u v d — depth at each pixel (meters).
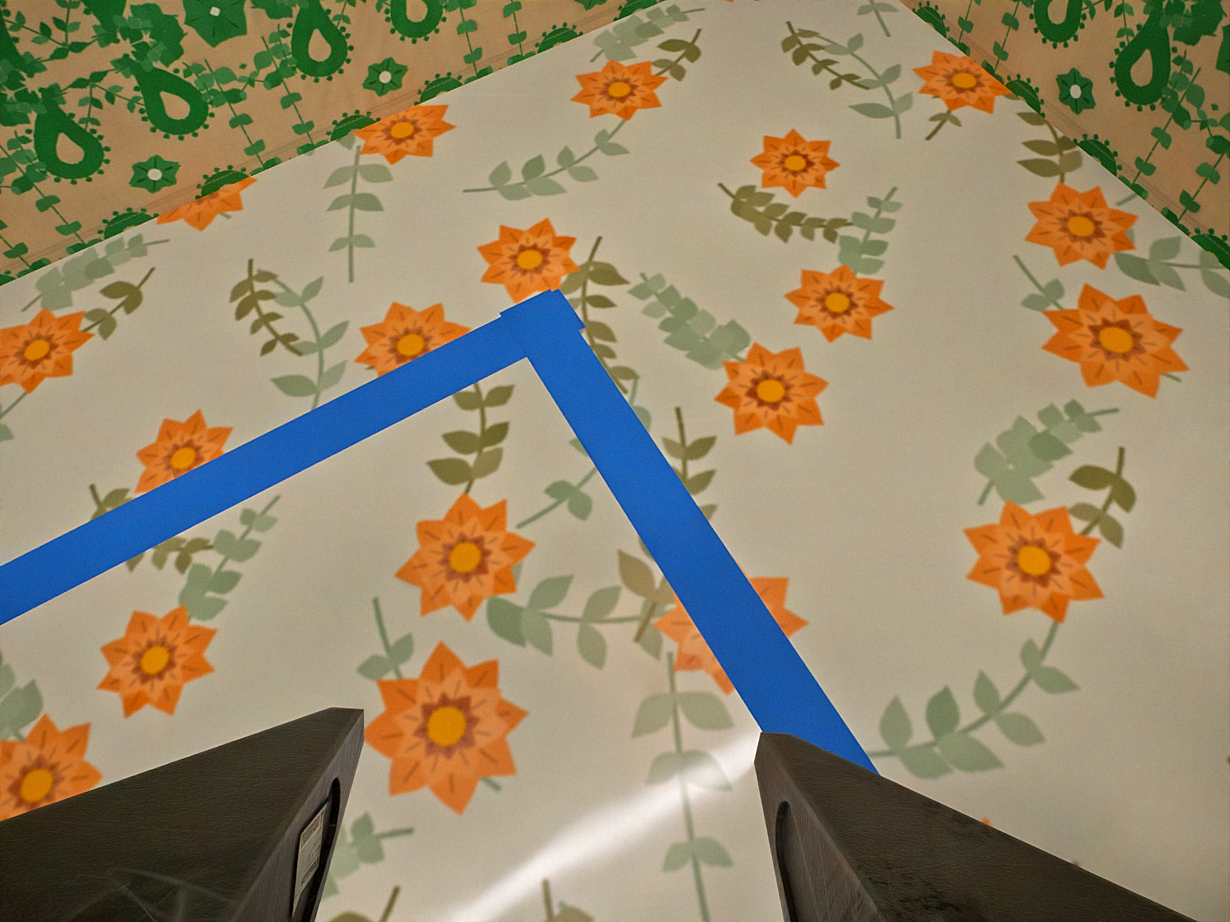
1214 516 0.391
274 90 0.501
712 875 0.335
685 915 0.329
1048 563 0.385
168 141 0.492
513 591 0.396
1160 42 0.428
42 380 0.471
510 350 0.459
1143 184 0.477
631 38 0.575
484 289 0.480
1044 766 0.346
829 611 0.382
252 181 0.534
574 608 0.390
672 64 0.560
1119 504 0.397
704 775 0.353
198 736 0.373
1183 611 0.371
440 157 0.532
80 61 0.437
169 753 0.370
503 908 0.334
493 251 0.493
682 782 0.352
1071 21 0.468
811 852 0.089
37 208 0.483
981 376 0.434
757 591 0.388
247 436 0.445
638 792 0.351
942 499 0.403
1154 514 0.393
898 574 0.388
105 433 0.451
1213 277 0.453
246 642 0.392
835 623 0.379
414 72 0.538
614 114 0.541
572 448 0.429
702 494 0.413
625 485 0.417
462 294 0.480
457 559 0.405
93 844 0.070
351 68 0.515
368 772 0.362
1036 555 0.388
